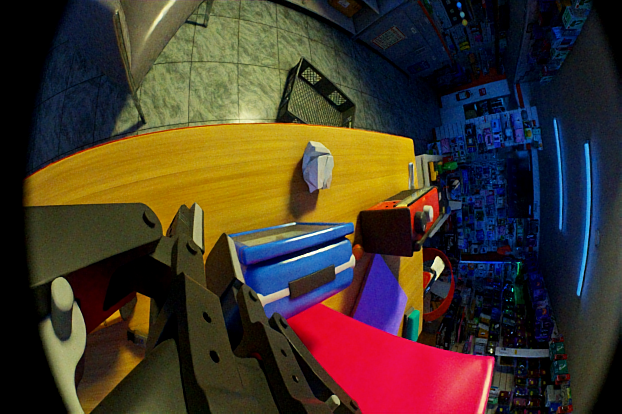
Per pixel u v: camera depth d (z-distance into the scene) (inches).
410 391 4.73
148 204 6.15
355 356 6.86
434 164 60.26
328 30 65.49
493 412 40.24
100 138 17.96
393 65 101.63
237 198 9.44
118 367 3.58
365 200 16.65
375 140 18.23
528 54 50.29
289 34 53.06
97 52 7.78
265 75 47.61
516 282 106.67
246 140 9.86
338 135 14.76
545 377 29.58
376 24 65.10
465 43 95.50
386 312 17.86
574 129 27.75
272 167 10.93
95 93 15.20
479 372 4.00
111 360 3.35
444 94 168.52
